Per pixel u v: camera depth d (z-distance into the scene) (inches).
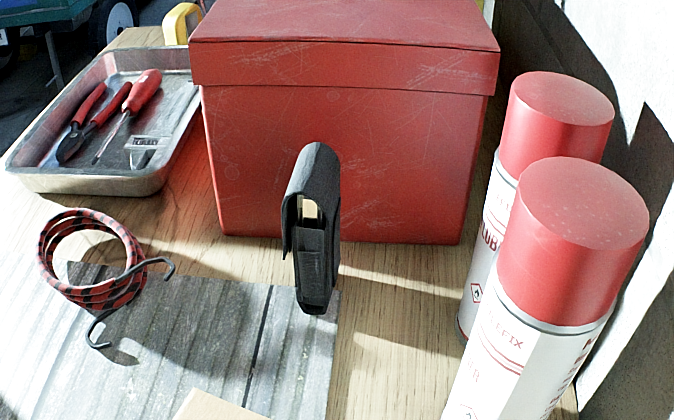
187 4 30.22
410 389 14.36
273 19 14.87
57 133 23.52
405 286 17.23
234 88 15.06
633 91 11.75
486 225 12.92
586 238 7.41
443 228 17.99
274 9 15.53
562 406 13.65
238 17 15.08
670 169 9.83
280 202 17.71
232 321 16.03
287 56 14.24
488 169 21.95
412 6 15.81
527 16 22.44
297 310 16.37
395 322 16.15
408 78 14.44
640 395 10.06
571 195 8.17
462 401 11.44
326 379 14.53
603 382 12.24
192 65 14.54
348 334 15.83
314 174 13.64
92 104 25.72
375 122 15.53
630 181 11.94
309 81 14.71
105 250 18.37
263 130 15.94
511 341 9.18
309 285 15.32
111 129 24.19
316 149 14.32
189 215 19.79
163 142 22.20
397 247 18.55
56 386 13.91
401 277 17.52
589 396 12.99
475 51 13.72
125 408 13.58
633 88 11.75
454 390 12.08
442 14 15.36
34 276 17.17
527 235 8.04
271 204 17.79
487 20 32.49
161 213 19.88
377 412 13.84
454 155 16.07
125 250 18.39
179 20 29.53
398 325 16.06
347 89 14.89
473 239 18.83
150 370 14.59
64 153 22.00
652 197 10.67
